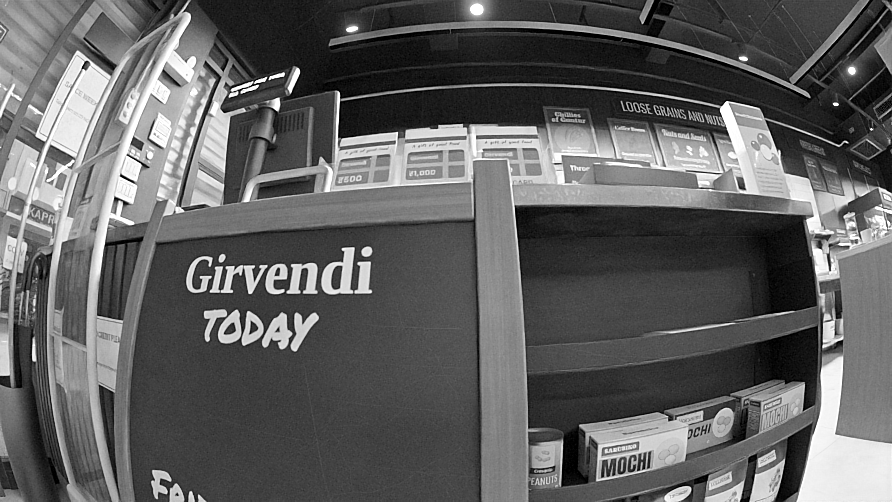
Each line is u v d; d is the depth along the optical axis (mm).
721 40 2384
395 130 2832
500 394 258
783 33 1806
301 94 2598
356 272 316
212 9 1245
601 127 2712
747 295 468
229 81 1651
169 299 321
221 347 294
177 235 349
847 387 641
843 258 766
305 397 272
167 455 245
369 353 285
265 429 261
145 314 316
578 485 321
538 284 504
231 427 261
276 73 631
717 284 479
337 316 300
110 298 420
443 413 262
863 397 514
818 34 1452
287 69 630
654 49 2655
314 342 292
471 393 267
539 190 382
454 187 337
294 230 339
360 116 2896
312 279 316
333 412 266
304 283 316
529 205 380
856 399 559
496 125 2753
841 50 1371
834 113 2532
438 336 287
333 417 264
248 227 340
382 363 281
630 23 2575
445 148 480
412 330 291
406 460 247
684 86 2773
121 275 423
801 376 342
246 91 622
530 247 517
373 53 3068
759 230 447
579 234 498
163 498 221
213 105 1516
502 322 281
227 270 329
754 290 465
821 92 2136
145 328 308
